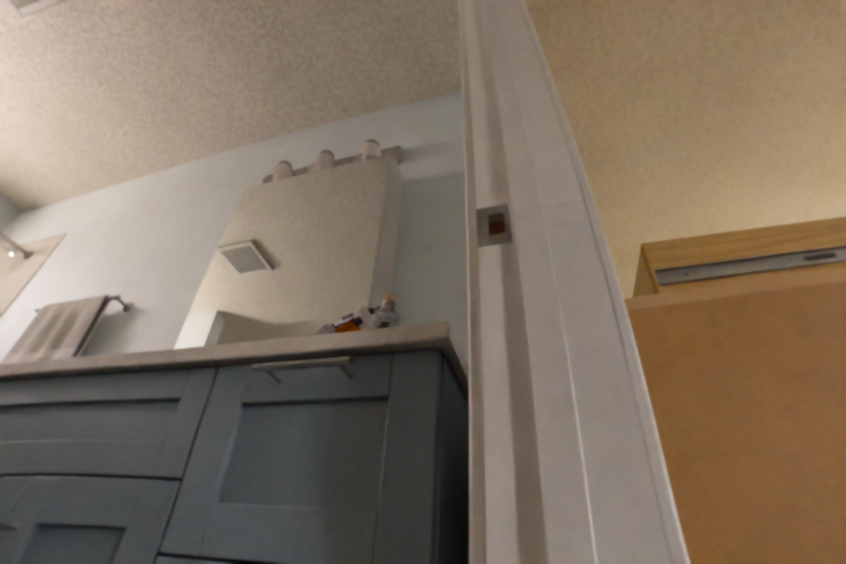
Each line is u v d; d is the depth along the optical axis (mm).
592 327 384
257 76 1947
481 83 715
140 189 2309
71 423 626
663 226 2513
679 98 1910
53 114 2113
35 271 2062
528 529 295
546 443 321
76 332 1486
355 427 503
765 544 331
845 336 414
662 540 267
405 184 1633
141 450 549
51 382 689
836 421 371
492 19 858
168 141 2228
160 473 518
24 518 526
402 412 491
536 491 311
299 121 2124
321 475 474
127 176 2417
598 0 1628
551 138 571
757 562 326
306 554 414
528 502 307
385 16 1731
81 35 1804
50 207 2576
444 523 439
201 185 2105
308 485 470
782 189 2247
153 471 523
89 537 492
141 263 1816
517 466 326
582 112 2009
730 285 489
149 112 2096
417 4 1690
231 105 2063
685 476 380
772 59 1737
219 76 1948
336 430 506
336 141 1986
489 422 356
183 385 604
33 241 2304
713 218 2440
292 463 493
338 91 1997
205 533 453
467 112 678
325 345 561
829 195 2256
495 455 337
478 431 359
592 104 1973
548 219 481
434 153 1711
